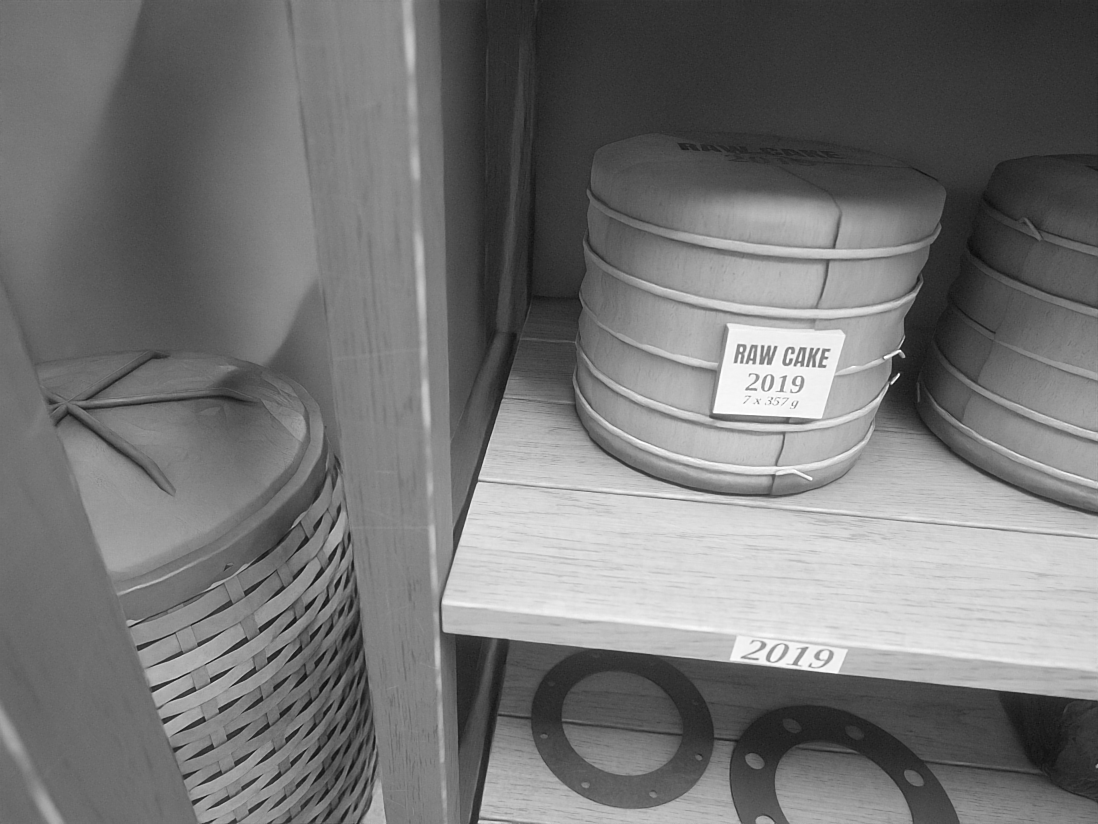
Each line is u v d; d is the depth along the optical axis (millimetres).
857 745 696
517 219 625
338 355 281
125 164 678
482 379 596
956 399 476
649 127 621
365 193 247
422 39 232
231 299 741
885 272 367
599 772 658
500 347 650
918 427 515
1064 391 414
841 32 572
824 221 344
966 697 755
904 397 554
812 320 371
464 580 361
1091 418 409
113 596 244
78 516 223
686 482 431
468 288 712
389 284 264
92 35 623
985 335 446
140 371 594
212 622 472
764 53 585
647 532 400
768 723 712
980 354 455
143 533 450
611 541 392
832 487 446
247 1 599
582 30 588
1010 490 453
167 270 731
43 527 209
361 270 262
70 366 597
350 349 279
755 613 351
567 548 385
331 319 273
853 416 416
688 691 740
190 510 471
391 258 258
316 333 753
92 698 238
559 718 705
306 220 691
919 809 643
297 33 223
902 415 530
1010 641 344
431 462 306
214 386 584
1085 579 385
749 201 347
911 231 362
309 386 787
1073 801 661
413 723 395
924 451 487
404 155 239
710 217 353
